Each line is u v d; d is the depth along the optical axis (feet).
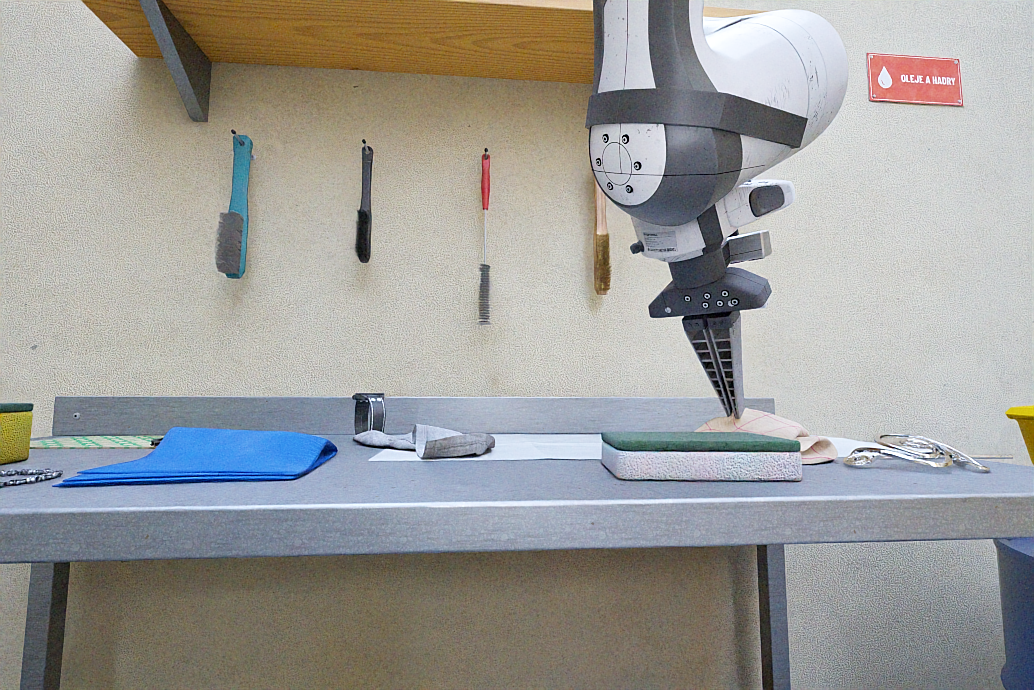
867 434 2.862
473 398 2.546
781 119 0.911
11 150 2.593
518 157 2.835
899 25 3.142
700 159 0.852
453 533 0.932
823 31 0.960
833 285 2.932
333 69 2.788
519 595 2.606
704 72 0.820
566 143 2.868
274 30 2.487
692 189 0.895
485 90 2.855
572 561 2.647
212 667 2.444
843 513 1.003
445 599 2.571
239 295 2.625
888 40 3.124
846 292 2.935
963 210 3.056
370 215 2.609
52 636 2.189
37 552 0.867
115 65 2.682
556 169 2.848
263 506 0.910
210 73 2.712
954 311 2.985
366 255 2.562
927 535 1.015
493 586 2.599
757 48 0.898
